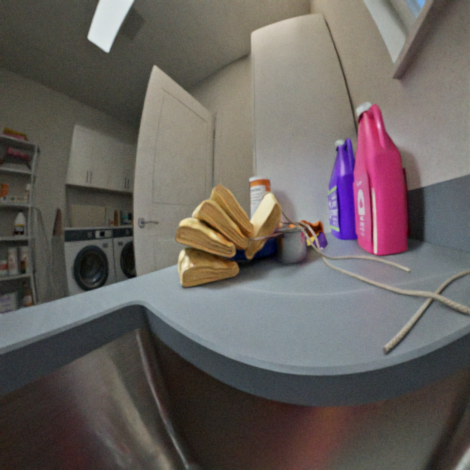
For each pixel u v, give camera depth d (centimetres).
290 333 9.4
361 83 44.9
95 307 7.1
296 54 69.0
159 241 84.6
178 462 7.4
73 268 64.6
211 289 17.2
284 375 6.5
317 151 64.8
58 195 68.8
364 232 26.3
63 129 67.8
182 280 16.9
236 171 145.5
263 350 8.0
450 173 12.9
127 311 9.9
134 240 64.8
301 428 6.1
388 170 20.0
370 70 35.4
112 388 5.4
